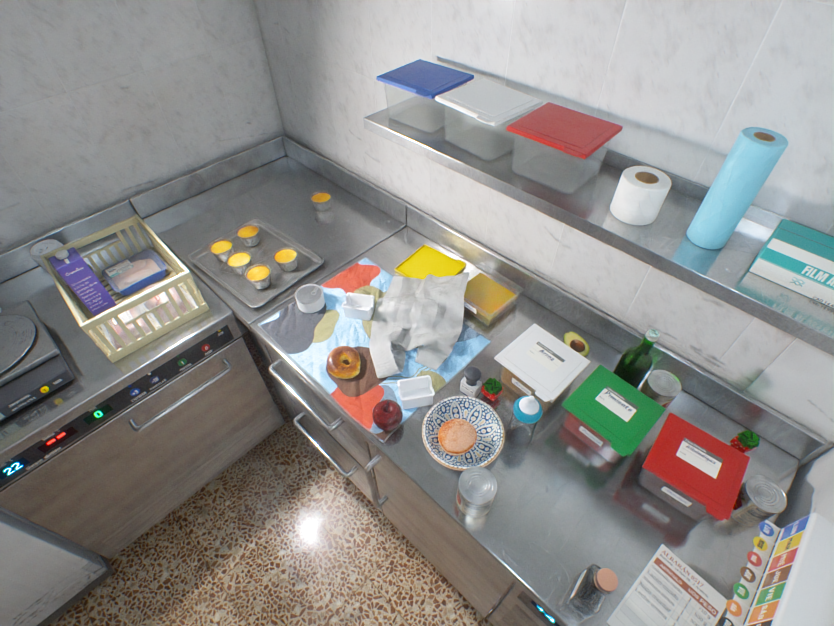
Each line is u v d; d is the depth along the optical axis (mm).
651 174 829
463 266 1495
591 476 1020
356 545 1721
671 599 853
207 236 1611
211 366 1444
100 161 1509
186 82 1578
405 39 1215
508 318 1347
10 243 1438
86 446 1248
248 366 1574
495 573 1039
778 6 669
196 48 1543
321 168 1853
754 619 671
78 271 1231
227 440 1711
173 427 1460
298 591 1614
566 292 1294
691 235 813
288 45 1597
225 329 1405
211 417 1570
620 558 904
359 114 1537
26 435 1082
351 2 1275
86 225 1551
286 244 1578
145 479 1488
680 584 870
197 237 1608
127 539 1580
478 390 1143
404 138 1092
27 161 1360
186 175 1725
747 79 748
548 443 1075
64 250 1223
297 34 1527
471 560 1126
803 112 720
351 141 1658
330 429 1214
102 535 1480
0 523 1170
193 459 1615
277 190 1813
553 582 876
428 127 1121
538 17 935
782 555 721
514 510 970
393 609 1578
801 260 697
